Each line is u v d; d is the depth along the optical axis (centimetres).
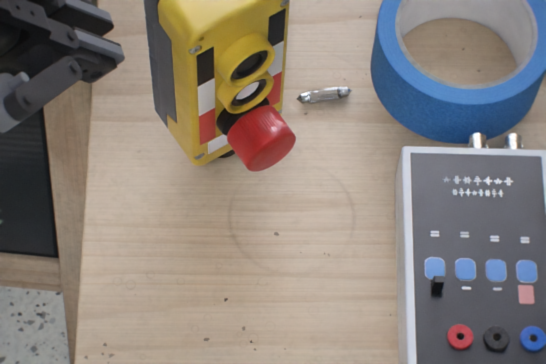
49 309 142.1
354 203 81.7
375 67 83.5
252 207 81.4
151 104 84.3
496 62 86.2
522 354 73.5
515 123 83.8
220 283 79.3
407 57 80.5
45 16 60.0
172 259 79.9
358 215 81.4
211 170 82.4
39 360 139.7
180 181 82.1
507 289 75.1
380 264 80.0
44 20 59.7
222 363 77.2
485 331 73.7
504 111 80.9
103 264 79.6
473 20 87.3
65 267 126.9
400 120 83.7
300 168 82.6
